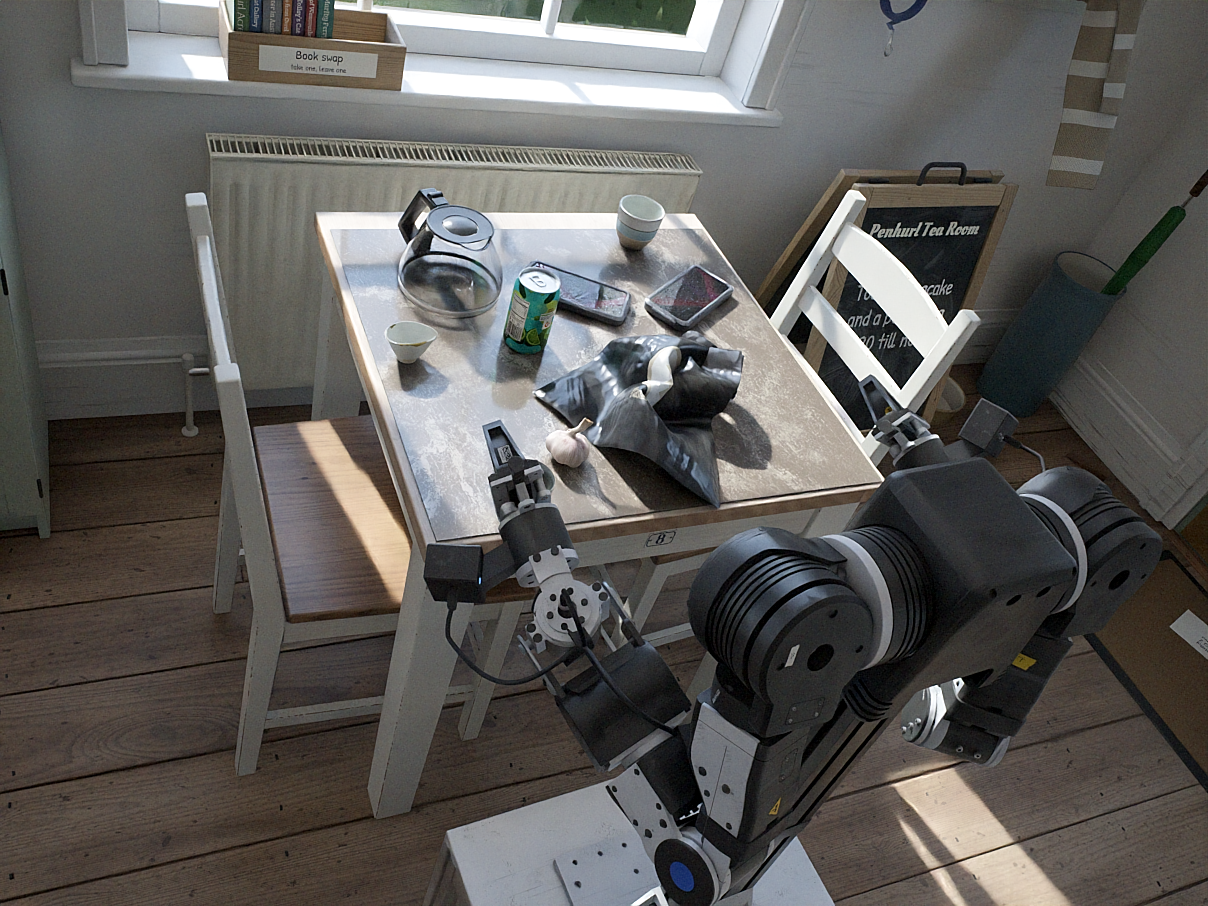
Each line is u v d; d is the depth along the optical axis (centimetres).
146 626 189.3
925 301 170.4
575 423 143.2
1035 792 213.1
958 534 72.2
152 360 215.7
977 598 69.7
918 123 245.3
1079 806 213.5
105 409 220.0
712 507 139.5
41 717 172.8
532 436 140.1
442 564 86.5
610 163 211.7
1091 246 303.5
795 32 211.7
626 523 133.8
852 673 71.2
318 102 189.7
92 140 180.3
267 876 164.0
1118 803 216.6
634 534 140.7
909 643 72.5
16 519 195.0
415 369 143.8
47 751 169.1
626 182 212.6
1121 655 246.9
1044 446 301.7
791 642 66.4
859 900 186.5
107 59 169.6
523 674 202.3
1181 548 283.0
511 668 202.6
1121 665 244.5
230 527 178.6
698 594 71.5
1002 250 291.3
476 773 185.3
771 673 66.9
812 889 134.3
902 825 199.7
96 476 210.1
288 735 181.6
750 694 72.7
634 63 219.7
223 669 187.2
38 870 156.4
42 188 183.3
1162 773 225.3
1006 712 90.9
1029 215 284.4
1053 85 251.8
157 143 184.7
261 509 128.9
